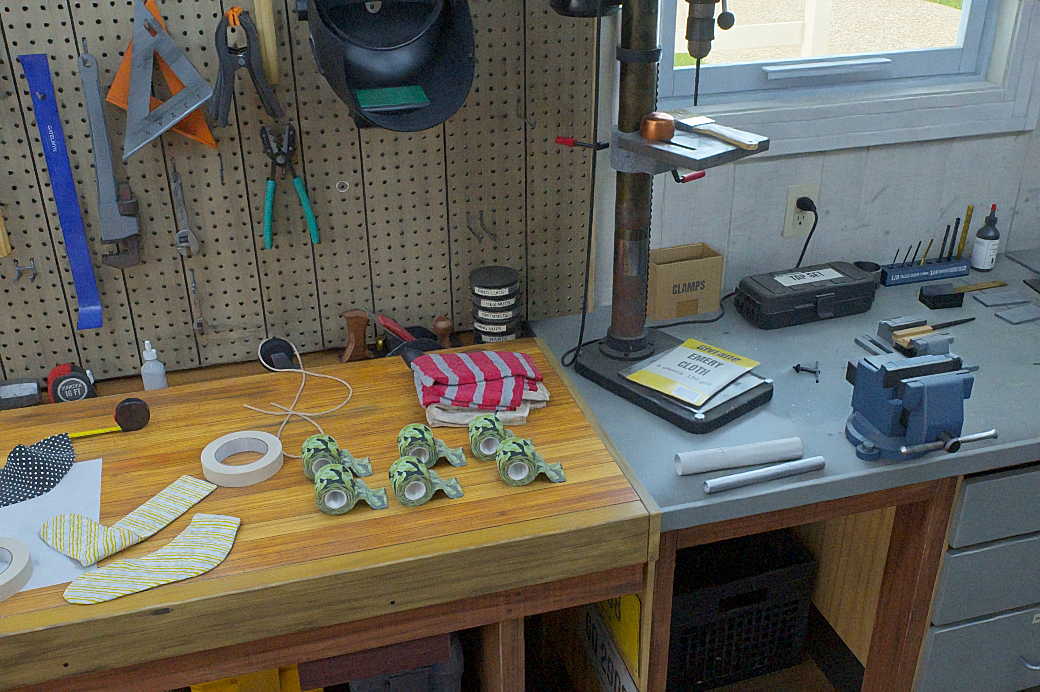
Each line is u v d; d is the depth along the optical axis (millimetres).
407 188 1880
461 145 1872
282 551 1394
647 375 1783
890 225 2251
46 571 1362
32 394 1786
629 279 1807
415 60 1727
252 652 1389
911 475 1607
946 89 2150
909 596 1798
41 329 1807
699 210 2100
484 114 1859
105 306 1826
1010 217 2334
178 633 1328
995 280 2227
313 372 1846
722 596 2058
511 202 1949
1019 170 2282
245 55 1583
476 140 1876
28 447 1541
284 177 1834
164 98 1720
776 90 2099
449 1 1656
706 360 1822
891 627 1866
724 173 2079
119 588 1322
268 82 1676
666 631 1651
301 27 1706
